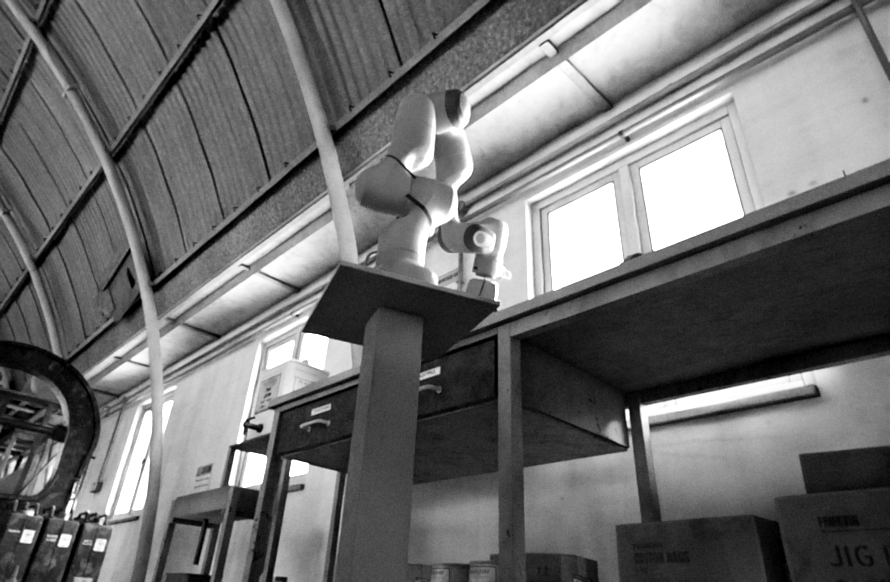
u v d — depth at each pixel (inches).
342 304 48.23
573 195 100.17
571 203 100.13
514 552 46.01
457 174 67.29
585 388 64.70
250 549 74.48
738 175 78.62
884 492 37.27
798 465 58.71
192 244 169.43
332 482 115.42
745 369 61.83
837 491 38.99
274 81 135.23
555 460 72.68
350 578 37.98
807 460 41.16
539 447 67.90
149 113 173.55
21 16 181.19
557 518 76.14
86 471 241.71
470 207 117.05
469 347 59.88
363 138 116.29
